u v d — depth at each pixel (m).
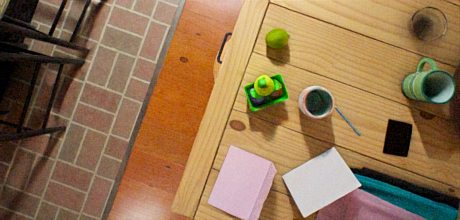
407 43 0.889
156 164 1.630
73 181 1.628
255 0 0.894
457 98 0.845
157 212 1.621
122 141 1.635
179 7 1.657
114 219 1.620
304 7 0.893
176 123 1.638
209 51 1.652
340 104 0.883
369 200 0.839
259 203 0.832
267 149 0.879
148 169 1.629
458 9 0.892
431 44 0.889
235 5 1.660
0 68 1.560
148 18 1.659
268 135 0.880
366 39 0.890
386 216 0.839
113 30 1.657
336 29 0.891
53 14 1.661
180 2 1.658
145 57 1.651
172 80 1.646
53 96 1.469
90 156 1.632
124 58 1.651
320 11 0.893
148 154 1.632
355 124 0.881
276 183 0.875
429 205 0.837
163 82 1.646
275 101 0.842
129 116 1.640
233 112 0.883
